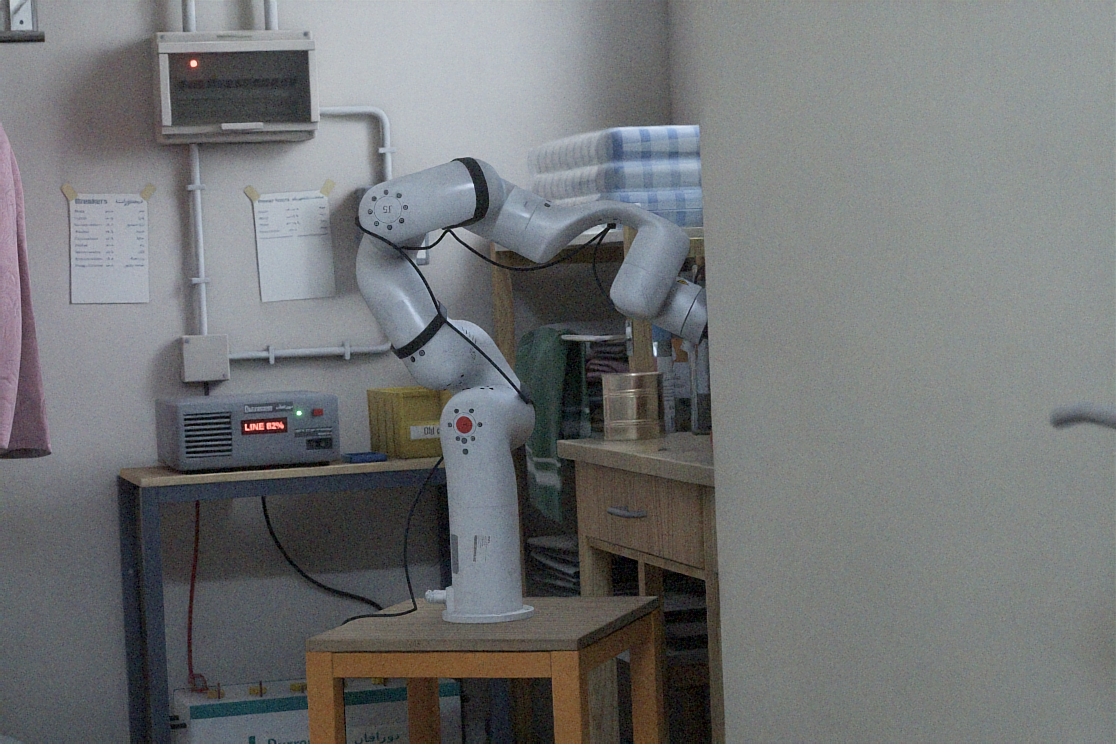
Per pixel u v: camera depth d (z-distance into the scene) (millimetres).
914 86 2229
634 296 3601
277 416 4847
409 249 3623
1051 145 1995
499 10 5320
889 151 2286
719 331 2729
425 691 3852
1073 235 1969
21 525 5085
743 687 2717
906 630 2307
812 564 2513
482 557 3587
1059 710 2033
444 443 3602
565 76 5361
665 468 3834
